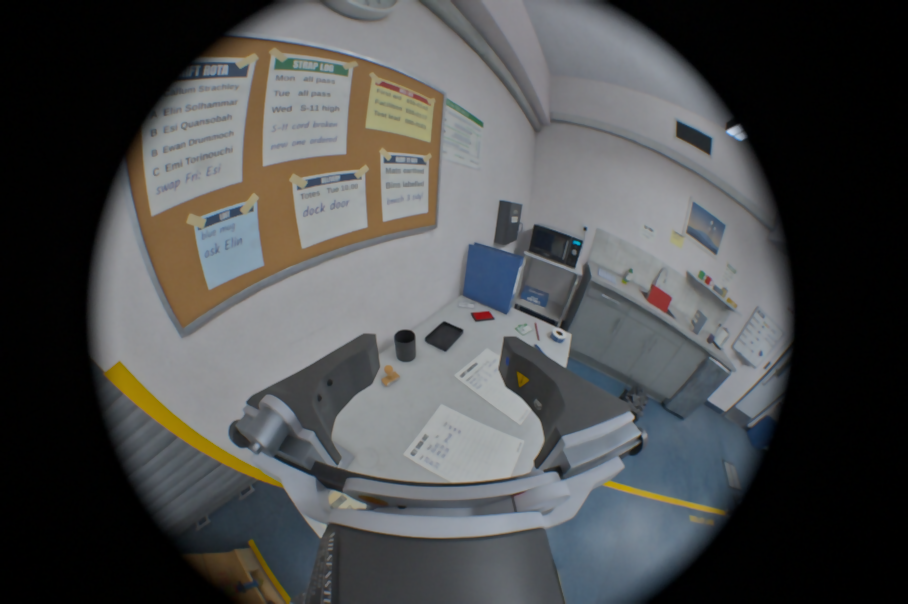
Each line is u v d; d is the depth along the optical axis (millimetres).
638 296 1080
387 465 410
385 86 258
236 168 144
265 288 329
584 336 1517
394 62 211
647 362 1098
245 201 200
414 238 695
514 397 614
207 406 204
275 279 332
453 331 890
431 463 427
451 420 543
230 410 273
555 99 875
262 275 303
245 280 269
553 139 1211
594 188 1246
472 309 1051
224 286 225
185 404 139
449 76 356
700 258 619
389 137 387
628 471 650
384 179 459
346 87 197
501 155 929
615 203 1170
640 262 1226
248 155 149
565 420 53
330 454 53
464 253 1049
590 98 636
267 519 354
